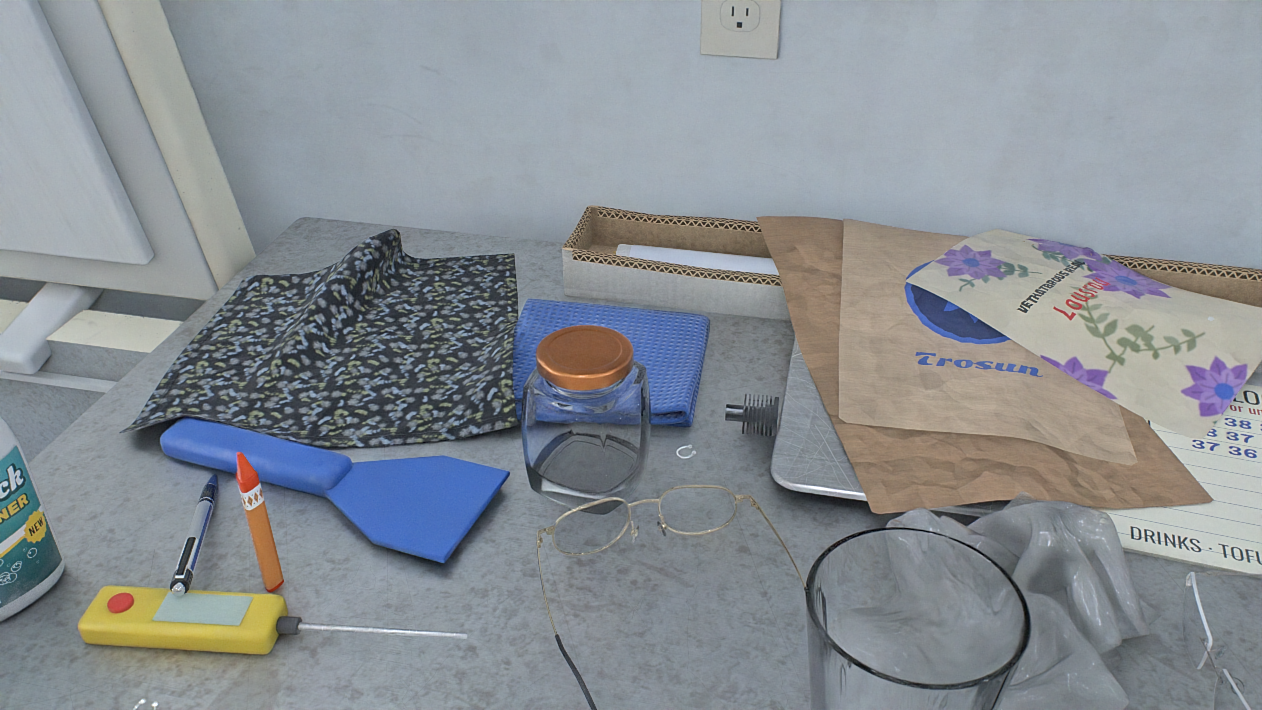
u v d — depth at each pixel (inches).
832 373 32.08
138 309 51.59
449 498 27.94
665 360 33.24
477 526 27.69
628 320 35.16
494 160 43.28
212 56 43.53
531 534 27.44
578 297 37.39
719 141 40.81
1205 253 39.08
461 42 40.93
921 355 32.69
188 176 39.37
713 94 39.89
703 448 30.36
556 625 24.89
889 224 41.10
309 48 42.43
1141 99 36.75
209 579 26.14
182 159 38.88
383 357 34.01
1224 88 36.00
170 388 32.76
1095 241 39.72
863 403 30.72
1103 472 29.04
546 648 24.32
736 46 38.57
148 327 44.11
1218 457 29.79
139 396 32.51
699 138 40.92
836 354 32.90
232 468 29.09
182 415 30.16
